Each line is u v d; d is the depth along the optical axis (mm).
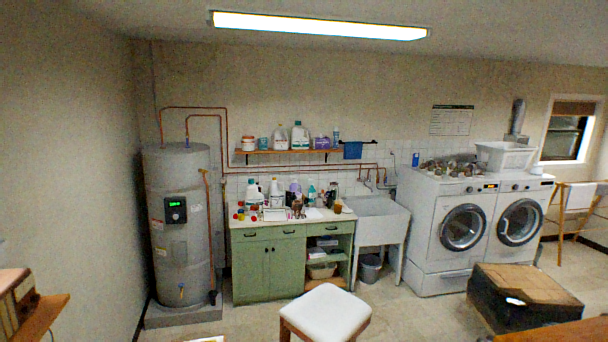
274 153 3045
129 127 2595
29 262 1235
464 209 2948
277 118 3157
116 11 1639
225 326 2773
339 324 1968
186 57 2818
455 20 1604
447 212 2972
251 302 3079
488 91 3632
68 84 1596
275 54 2985
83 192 1723
